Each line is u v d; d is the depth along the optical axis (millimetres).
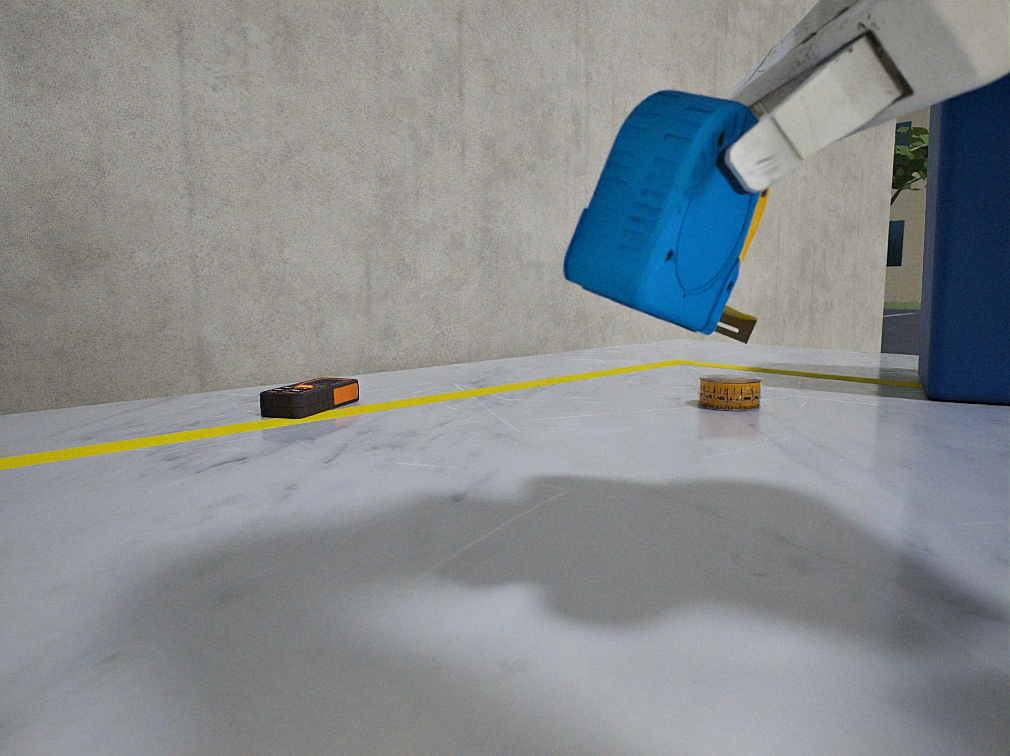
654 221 229
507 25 1387
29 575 323
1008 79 668
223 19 1041
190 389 1064
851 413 680
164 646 259
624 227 236
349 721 214
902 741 202
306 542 360
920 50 187
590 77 1553
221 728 211
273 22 1089
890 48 196
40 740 206
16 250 905
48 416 704
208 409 734
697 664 244
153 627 273
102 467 509
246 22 1063
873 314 2670
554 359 1150
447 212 1339
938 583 305
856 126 210
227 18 1044
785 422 642
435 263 1333
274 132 1108
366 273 1239
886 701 221
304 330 1174
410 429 627
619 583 308
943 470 481
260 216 1107
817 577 313
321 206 1171
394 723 213
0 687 234
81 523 391
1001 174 682
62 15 912
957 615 277
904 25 186
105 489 455
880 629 266
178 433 619
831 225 2372
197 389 1071
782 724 211
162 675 240
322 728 211
